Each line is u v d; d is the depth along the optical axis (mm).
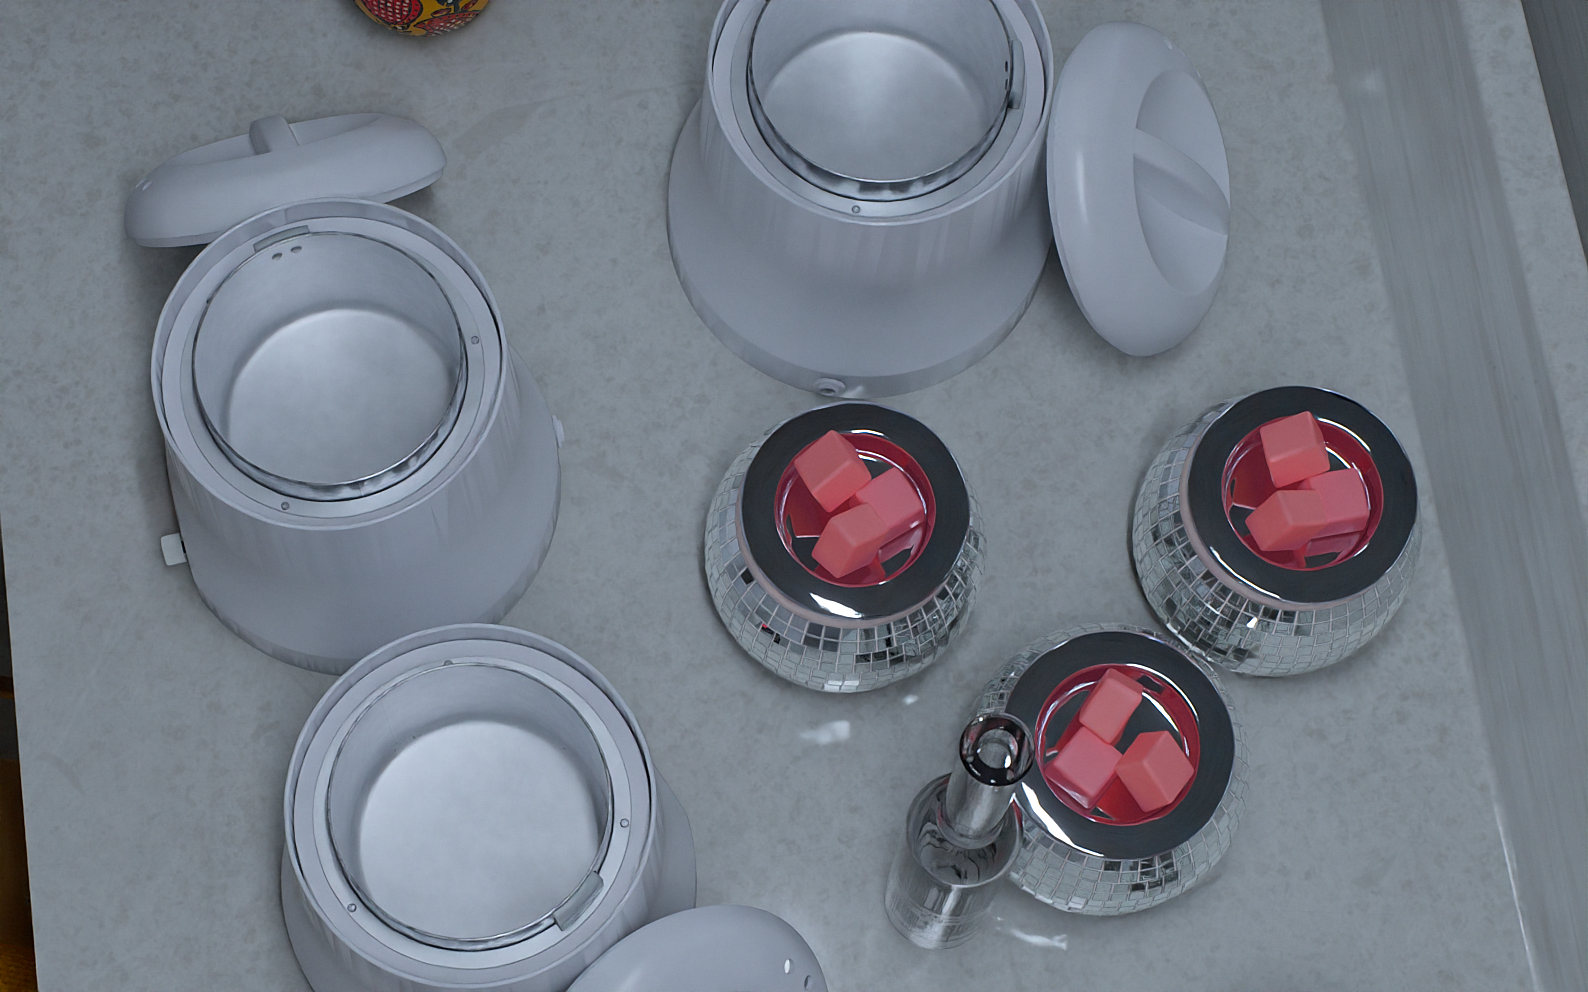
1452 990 1322
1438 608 1374
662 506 1392
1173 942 1330
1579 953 1302
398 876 1258
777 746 1358
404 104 1454
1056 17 1464
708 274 1383
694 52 1461
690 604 1378
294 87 1458
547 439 1364
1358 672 1365
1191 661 1272
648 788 1211
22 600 1383
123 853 1347
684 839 1308
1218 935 1331
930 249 1293
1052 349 1413
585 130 1449
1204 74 1454
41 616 1380
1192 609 1310
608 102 1453
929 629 1301
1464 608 1368
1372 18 1428
